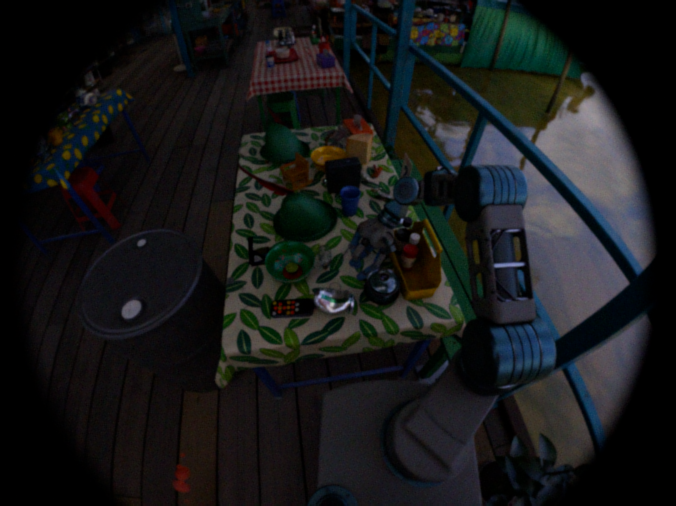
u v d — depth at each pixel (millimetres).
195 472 1173
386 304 835
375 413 537
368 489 459
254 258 948
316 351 836
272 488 1145
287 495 1130
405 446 438
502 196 422
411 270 925
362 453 495
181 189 2383
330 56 2078
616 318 633
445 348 1080
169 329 893
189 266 960
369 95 3012
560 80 4037
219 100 3533
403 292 856
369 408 543
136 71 4702
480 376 423
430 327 832
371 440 508
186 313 923
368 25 5314
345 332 802
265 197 1158
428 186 656
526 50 5381
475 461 479
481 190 420
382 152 1354
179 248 1009
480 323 425
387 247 693
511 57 5528
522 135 1037
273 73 2060
